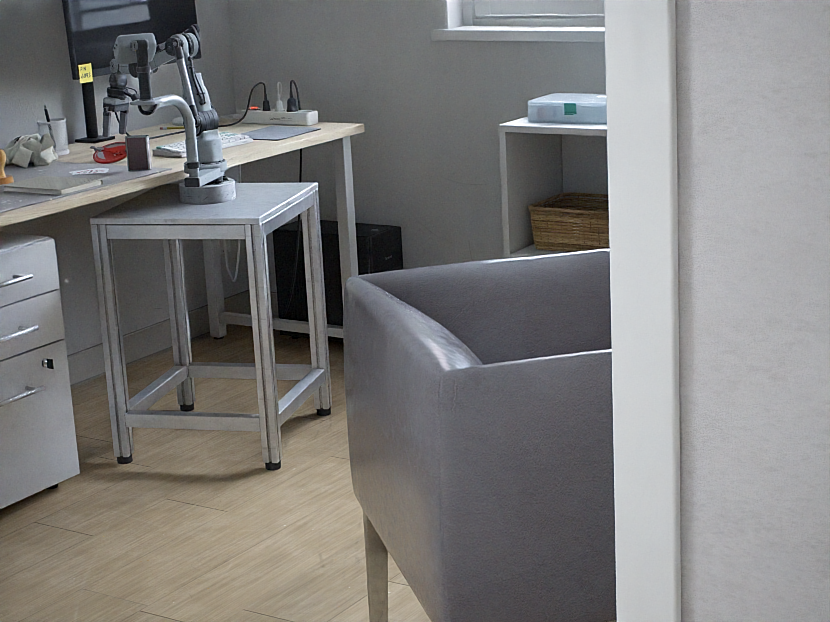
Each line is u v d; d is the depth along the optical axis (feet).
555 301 9.787
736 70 3.856
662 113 3.943
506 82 16.127
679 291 4.078
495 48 16.101
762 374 4.009
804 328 3.920
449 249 16.970
